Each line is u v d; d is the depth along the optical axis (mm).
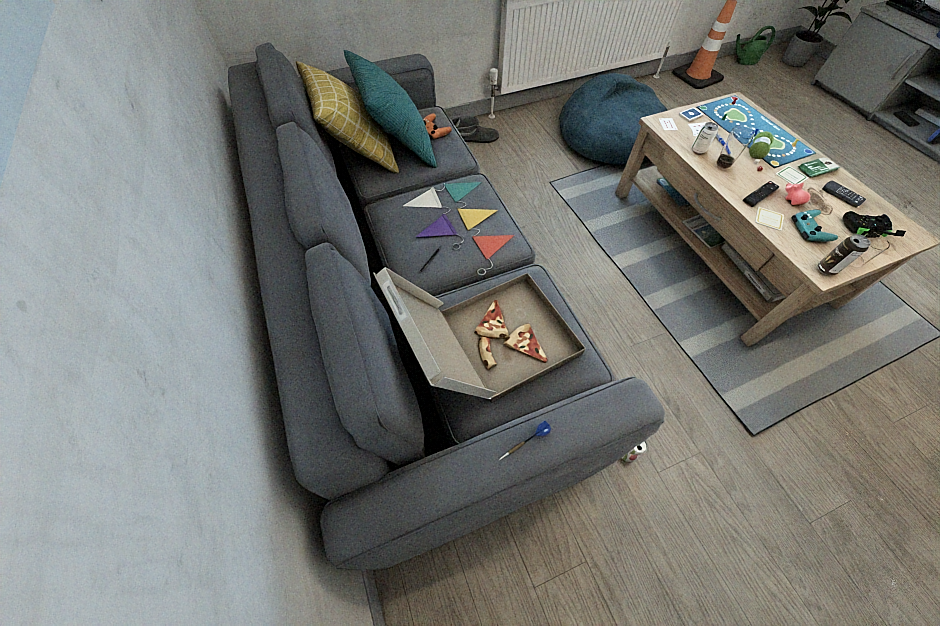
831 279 1390
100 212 552
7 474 317
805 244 1474
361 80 1483
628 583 1301
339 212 1107
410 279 1390
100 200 561
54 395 383
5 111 438
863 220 1481
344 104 1460
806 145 1777
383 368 838
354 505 868
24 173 441
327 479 777
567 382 1186
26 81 487
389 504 869
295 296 969
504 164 2387
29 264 406
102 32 745
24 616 295
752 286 1745
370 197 1631
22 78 482
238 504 650
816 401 1618
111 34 780
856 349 1742
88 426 410
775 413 1592
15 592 295
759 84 2847
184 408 591
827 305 1861
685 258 2005
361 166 1698
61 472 363
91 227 522
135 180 678
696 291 1901
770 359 1716
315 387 847
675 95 2772
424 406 1304
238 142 1309
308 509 963
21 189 429
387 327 1121
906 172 2357
